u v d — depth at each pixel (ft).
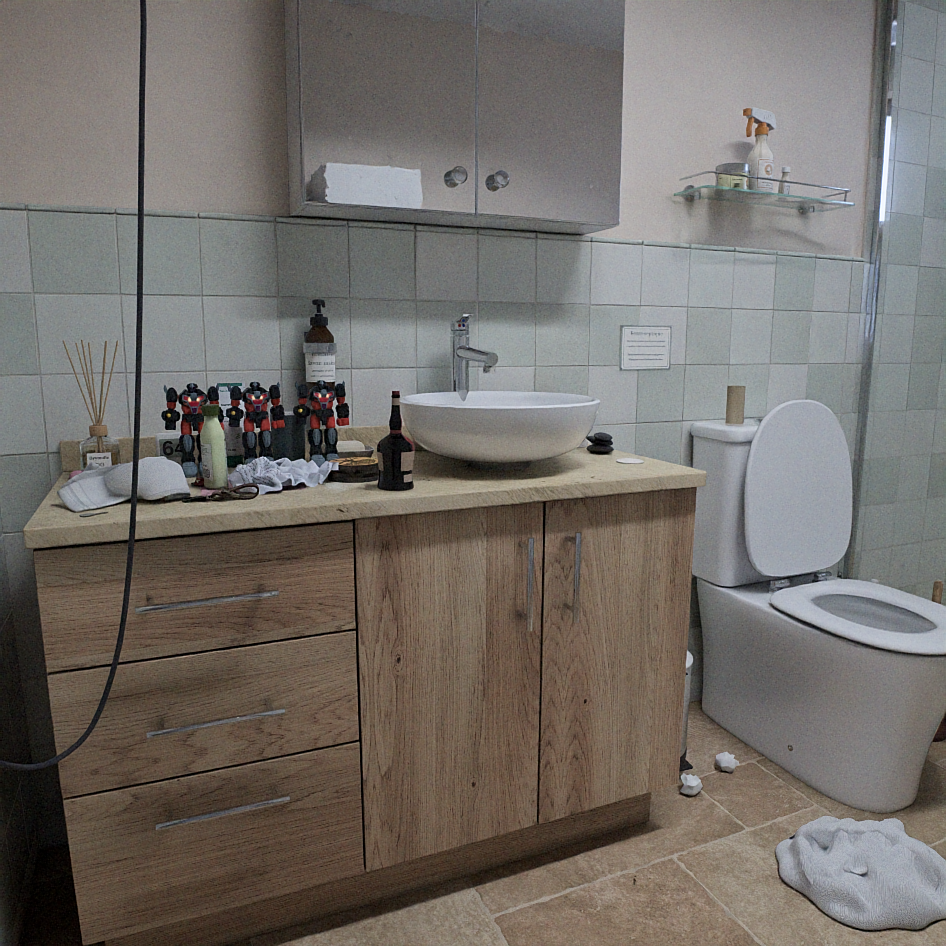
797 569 6.115
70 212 4.397
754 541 5.909
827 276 6.868
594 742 4.710
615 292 5.981
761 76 6.262
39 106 4.267
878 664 4.963
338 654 3.922
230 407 4.704
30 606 4.655
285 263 4.937
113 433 4.686
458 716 4.277
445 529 4.052
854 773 5.346
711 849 4.973
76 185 4.413
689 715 6.805
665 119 5.954
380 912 4.417
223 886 3.872
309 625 3.832
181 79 4.542
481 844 4.731
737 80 6.171
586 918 4.370
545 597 4.382
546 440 4.271
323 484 4.182
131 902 3.688
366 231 5.116
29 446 4.507
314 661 3.875
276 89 4.771
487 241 5.480
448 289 5.420
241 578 3.654
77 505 3.535
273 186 4.863
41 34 4.209
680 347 6.325
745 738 6.300
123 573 3.431
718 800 5.520
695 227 6.236
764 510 5.932
